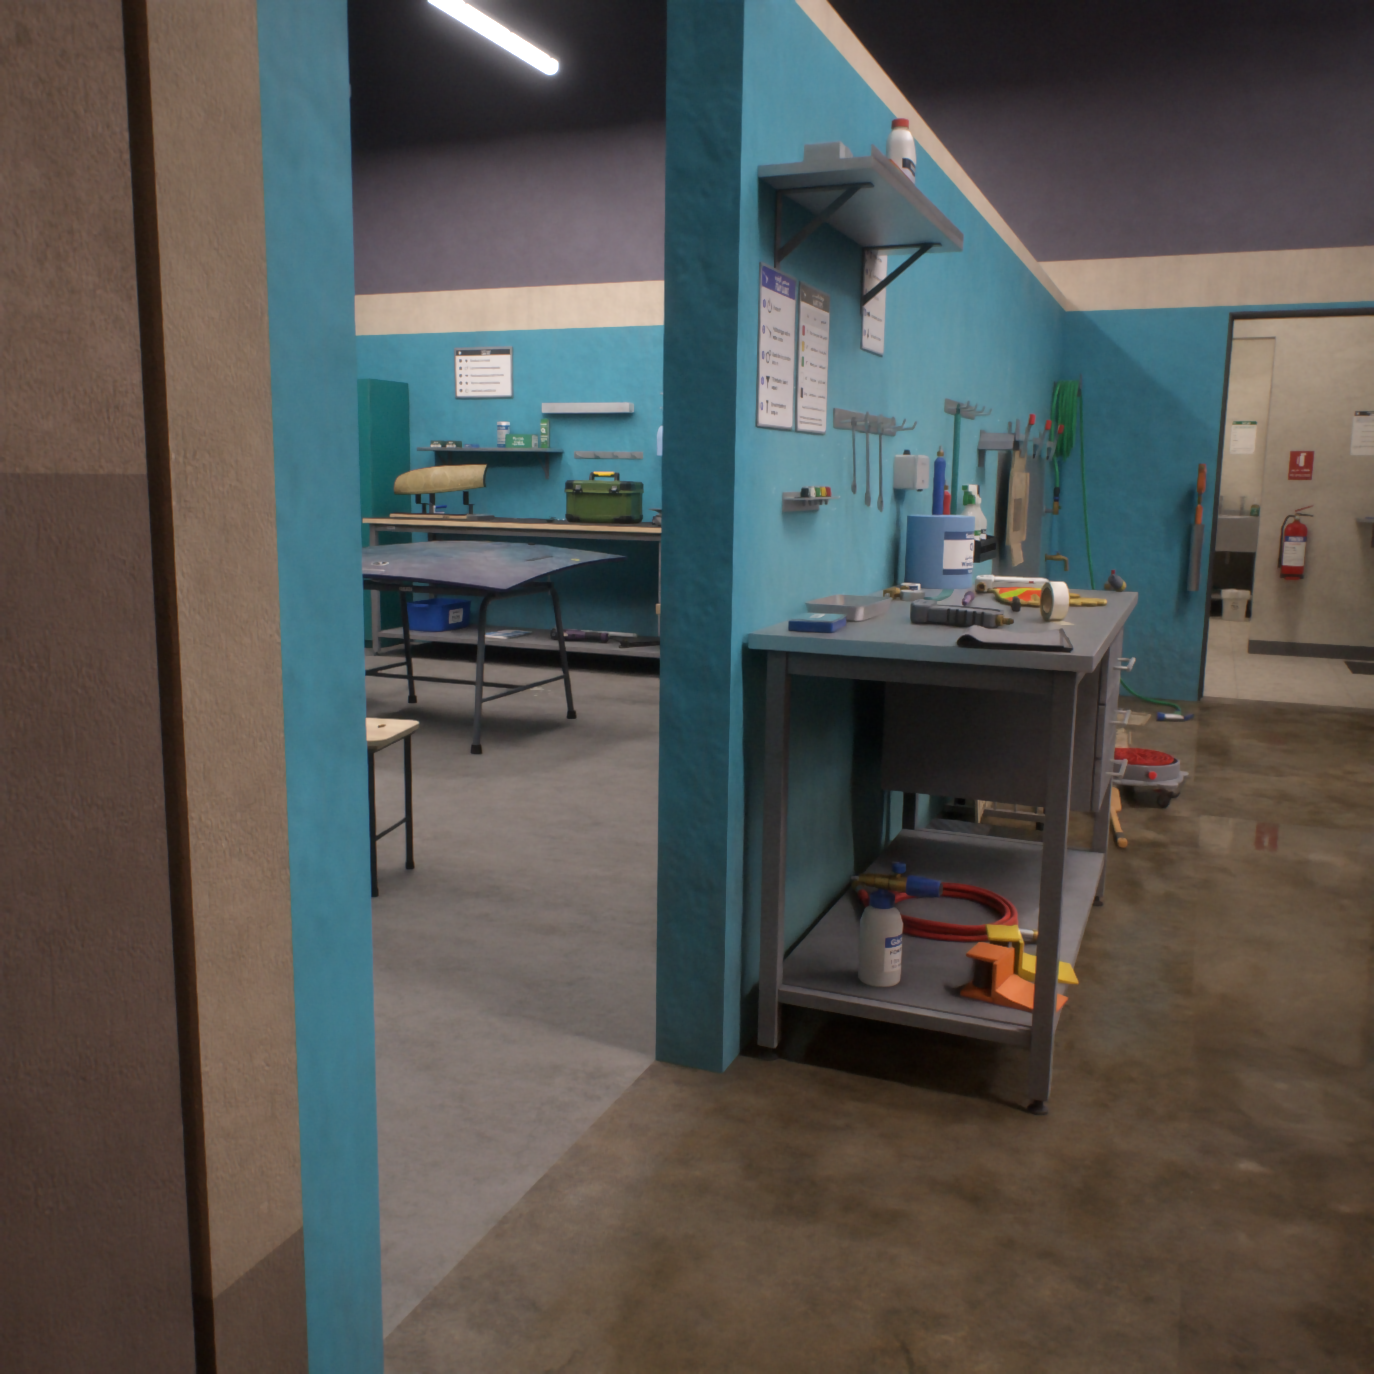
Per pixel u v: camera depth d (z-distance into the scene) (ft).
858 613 8.736
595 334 26.439
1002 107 22.727
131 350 2.587
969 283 14.230
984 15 22.620
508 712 20.844
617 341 26.270
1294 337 28.099
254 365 2.918
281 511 3.040
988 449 16.030
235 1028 3.028
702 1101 8.002
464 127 26.917
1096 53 22.009
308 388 3.097
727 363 7.657
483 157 26.847
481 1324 5.879
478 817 14.492
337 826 3.333
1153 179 21.950
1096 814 11.659
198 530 2.796
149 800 2.723
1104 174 22.238
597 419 26.703
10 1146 2.461
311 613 3.171
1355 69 20.571
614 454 26.654
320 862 3.279
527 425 27.366
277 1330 3.261
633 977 9.956
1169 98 21.673
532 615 28.003
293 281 3.018
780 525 8.638
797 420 8.766
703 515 7.859
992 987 8.278
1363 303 21.002
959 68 22.912
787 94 8.106
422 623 27.065
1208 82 21.411
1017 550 18.019
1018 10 22.392
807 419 8.972
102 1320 2.712
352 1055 3.471
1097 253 22.468
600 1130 7.631
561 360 26.828
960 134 23.070
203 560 2.816
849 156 7.806
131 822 2.681
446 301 27.695
